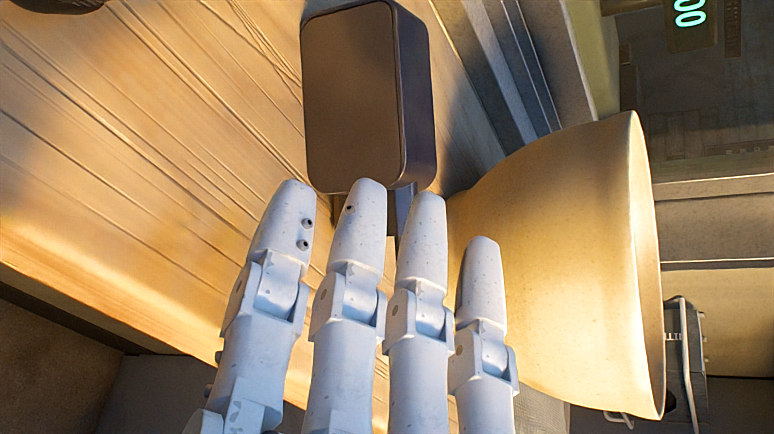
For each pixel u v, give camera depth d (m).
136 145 0.164
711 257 0.578
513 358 0.159
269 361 0.118
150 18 0.171
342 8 0.227
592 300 0.266
